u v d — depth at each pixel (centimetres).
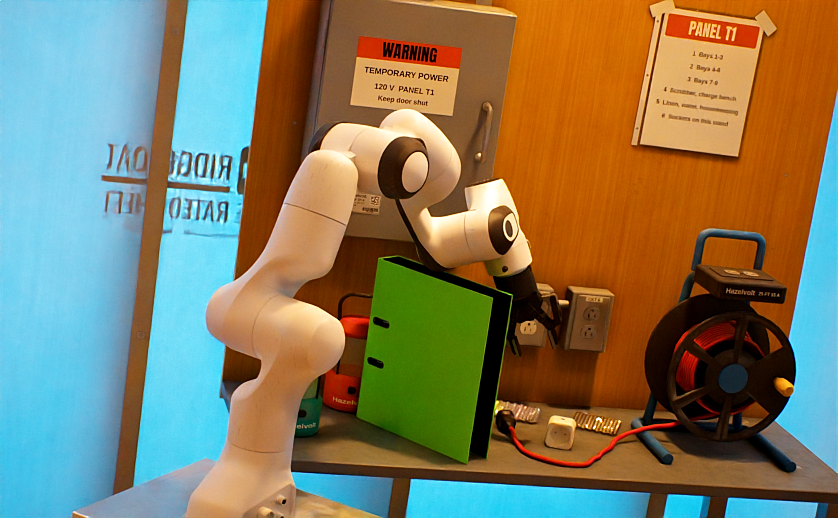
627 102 366.8
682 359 361.4
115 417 370.2
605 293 371.8
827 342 401.3
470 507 392.6
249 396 291.5
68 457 370.3
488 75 346.9
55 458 369.7
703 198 375.7
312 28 349.2
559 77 362.4
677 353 353.1
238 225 365.7
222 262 366.9
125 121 355.4
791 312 386.8
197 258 365.5
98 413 369.2
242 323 290.8
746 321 354.5
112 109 354.3
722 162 374.6
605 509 399.7
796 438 405.7
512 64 359.6
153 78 354.4
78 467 371.2
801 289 396.6
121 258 362.1
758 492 346.1
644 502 401.3
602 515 400.0
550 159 366.3
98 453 371.4
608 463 347.2
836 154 390.1
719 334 358.1
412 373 342.0
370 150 296.5
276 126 352.5
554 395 379.7
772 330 356.3
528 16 357.8
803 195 380.4
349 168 292.9
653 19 363.5
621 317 378.5
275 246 291.2
